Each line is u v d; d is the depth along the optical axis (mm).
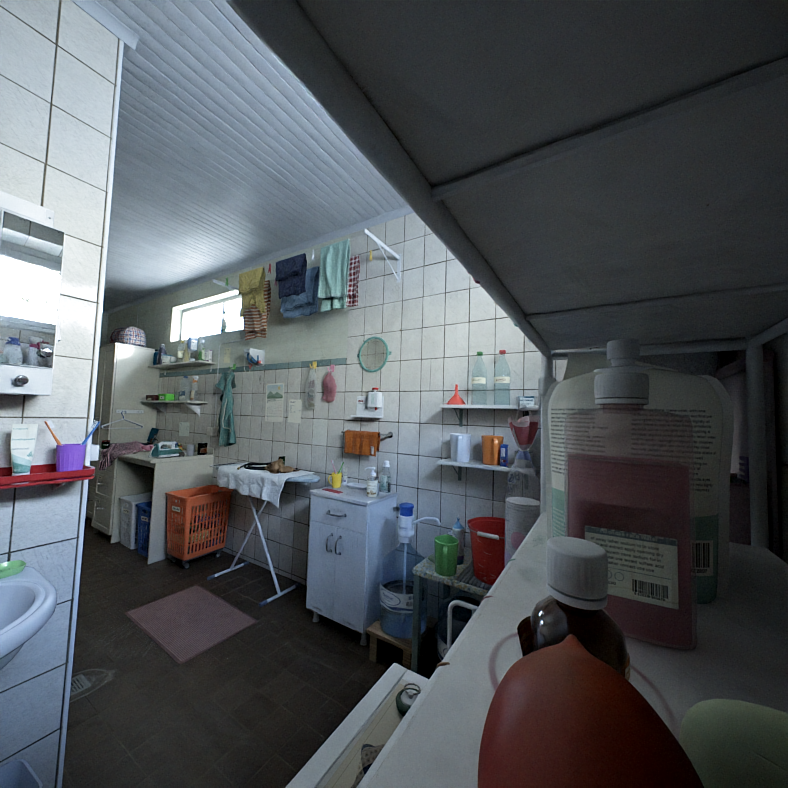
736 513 424
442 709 159
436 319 2138
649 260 225
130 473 3393
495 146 135
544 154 132
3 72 1024
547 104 116
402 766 133
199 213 2436
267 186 2120
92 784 1183
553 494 338
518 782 79
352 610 1935
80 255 1171
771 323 352
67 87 1146
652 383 290
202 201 2295
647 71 105
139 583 2537
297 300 2567
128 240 2866
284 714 1476
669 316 340
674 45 97
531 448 1790
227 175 2034
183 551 2764
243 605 2291
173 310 3990
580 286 271
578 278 256
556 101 115
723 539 265
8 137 1032
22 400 1054
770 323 352
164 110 1607
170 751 1303
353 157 1858
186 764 1258
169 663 1752
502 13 91
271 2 84
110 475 3323
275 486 2295
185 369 3740
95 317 1205
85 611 2172
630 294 285
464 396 2006
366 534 1927
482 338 1970
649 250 212
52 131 1114
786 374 386
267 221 2509
